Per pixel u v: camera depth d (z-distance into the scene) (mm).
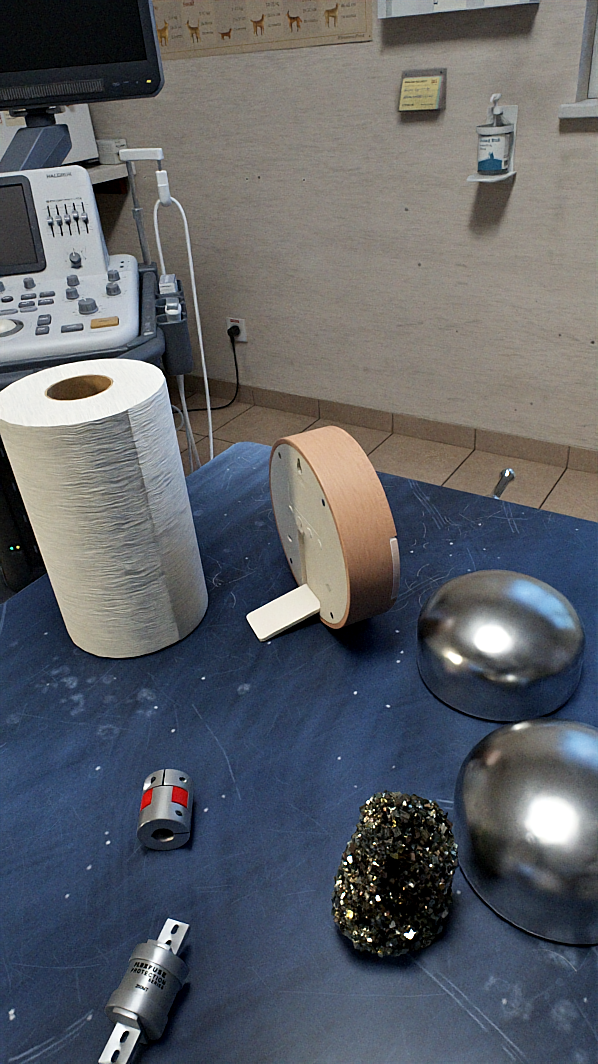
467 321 2199
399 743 478
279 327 2592
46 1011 358
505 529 672
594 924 351
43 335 1221
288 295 2502
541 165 1876
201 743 490
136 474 489
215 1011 352
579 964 358
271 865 413
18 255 1391
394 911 342
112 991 363
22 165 1461
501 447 2343
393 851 333
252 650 562
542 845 353
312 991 356
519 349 2156
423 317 2271
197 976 366
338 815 436
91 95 1453
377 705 506
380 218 2183
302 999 354
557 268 1983
